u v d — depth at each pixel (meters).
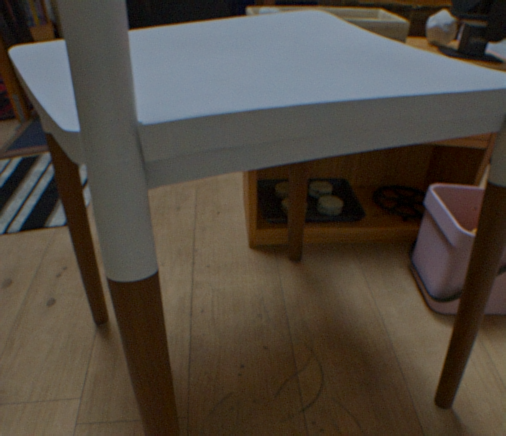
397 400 0.685
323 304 0.821
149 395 0.357
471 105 0.286
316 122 0.251
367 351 0.748
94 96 0.190
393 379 0.710
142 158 0.230
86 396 0.698
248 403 0.684
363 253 0.923
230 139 0.238
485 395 0.690
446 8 0.983
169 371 0.355
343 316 0.801
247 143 0.245
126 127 0.208
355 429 0.654
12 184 1.197
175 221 1.012
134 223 0.248
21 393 0.705
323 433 0.650
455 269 0.711
